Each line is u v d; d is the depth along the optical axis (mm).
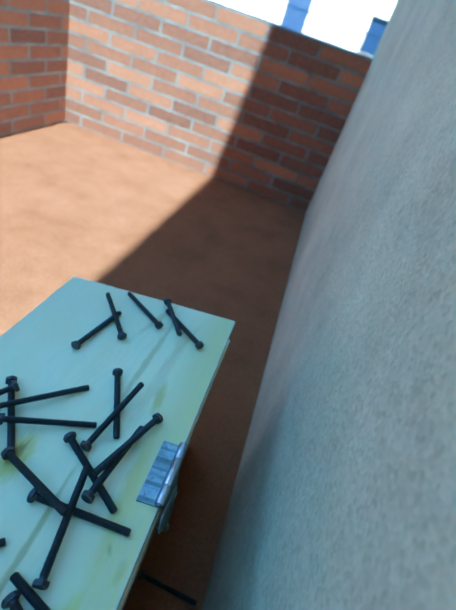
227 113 2136
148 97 2189
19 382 507
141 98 2201
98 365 553
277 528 433
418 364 268
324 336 577
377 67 1473
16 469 415
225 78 2049
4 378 508
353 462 307
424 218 366
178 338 627
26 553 355
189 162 2328
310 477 392
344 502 295
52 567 350
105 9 2013
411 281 337
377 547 229
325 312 637
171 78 2110
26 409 476
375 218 556
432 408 230
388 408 285
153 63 2092
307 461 422
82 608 330
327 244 922
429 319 278
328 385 457
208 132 2212
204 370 579
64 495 402
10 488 399
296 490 420
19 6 1748
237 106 2106
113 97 2234
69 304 651
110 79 2186
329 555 285
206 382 560
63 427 465
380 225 513
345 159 1289
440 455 206
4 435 444
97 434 451
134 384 536
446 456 201
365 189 721
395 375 295
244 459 866
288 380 721
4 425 454
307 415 496
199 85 2096
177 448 460
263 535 476
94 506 398
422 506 204
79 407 491
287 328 1033
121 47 2088
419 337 282
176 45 2022
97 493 409
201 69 2053
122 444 439
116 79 2179
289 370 753
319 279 832
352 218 734
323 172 2179
